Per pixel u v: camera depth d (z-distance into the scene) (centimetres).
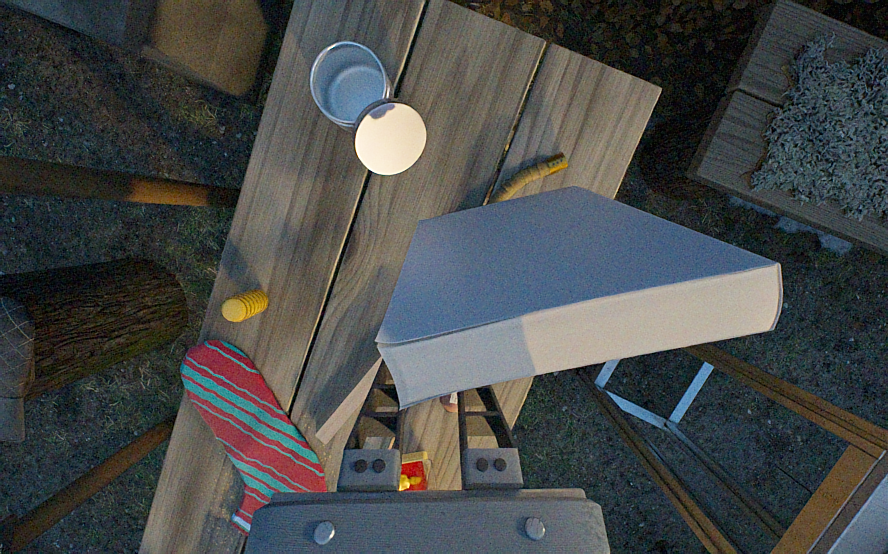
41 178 62.5
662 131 113.7
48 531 146.8
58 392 137.5
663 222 16.3
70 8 68.9
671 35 114.6
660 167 110.8
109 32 69.4
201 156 123.3
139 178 82.4
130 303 110.2
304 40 35.3
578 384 132.7
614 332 11.8
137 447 118.7
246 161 123.3
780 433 133.9
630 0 100.6
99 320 100.1
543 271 14.2
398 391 12.7
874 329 127.4
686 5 95.6
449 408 38.2
